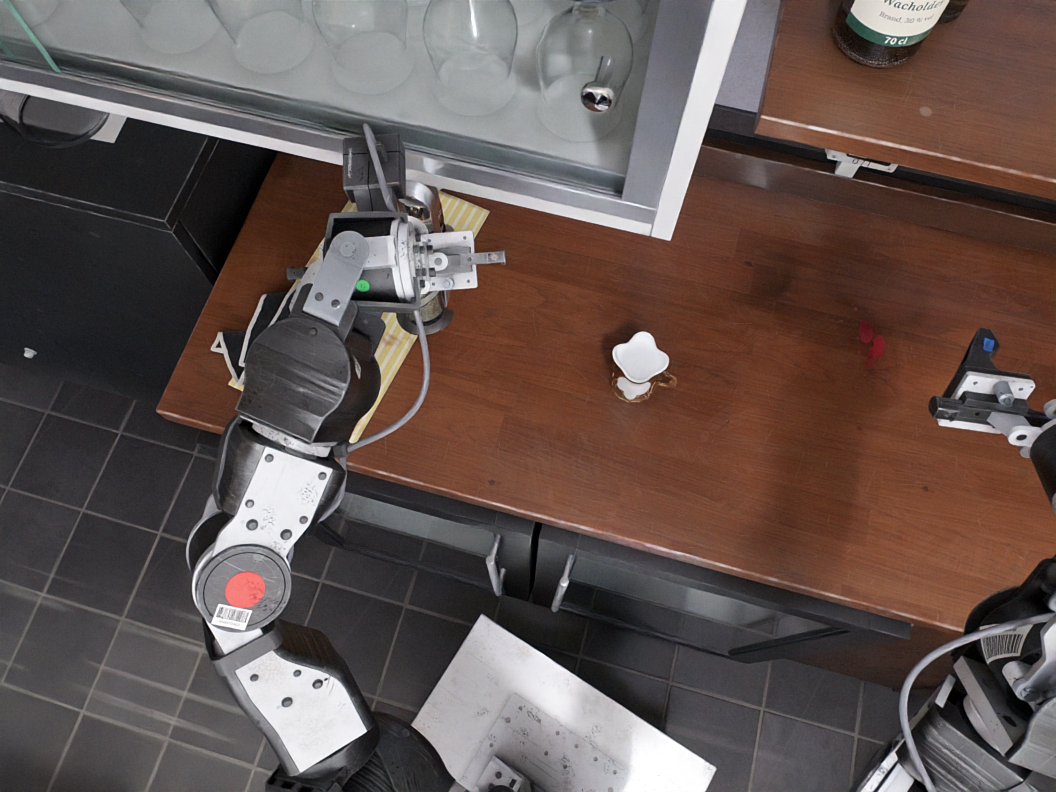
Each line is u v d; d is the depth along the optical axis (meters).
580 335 1.022
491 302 1.040
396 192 0.562
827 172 1.038
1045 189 0.672
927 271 1.051
